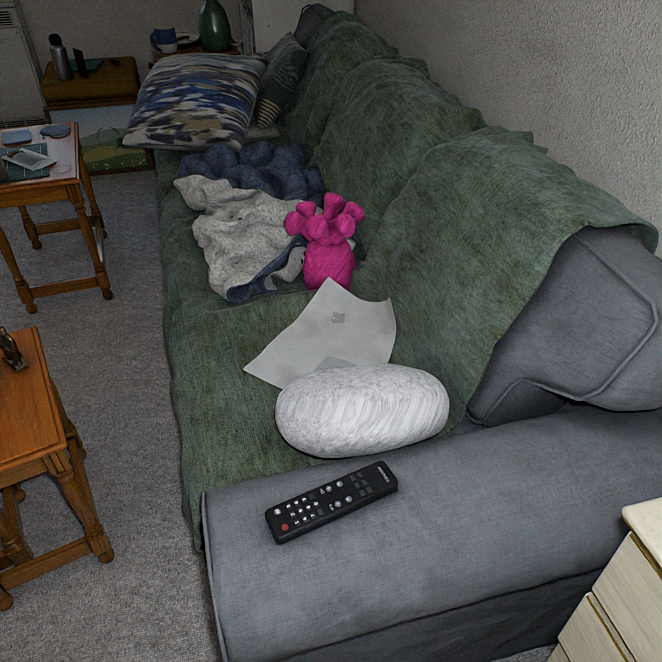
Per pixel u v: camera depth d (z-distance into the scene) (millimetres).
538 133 1312
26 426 1049
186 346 1188
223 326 1209
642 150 1027
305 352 1169
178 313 1285
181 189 1628
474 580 750
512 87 1381
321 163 1578
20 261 2249
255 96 1859
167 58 1885
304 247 1335
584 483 788
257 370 1117
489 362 930
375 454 845
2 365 1170
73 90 2677
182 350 1185
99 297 2075
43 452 1012
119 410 1665
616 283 771
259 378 1104
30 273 2188
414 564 725
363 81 1506
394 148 1301
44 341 1893
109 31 2972
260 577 692
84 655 1169
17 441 1023
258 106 1878
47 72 2770
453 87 1667
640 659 544
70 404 1682
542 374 849
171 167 1841
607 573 570
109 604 1245
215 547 711
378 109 1384
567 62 1179
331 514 720
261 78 1889
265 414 1040
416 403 839
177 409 1119
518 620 1028
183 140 1785
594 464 805
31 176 1740
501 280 910
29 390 1117
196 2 2988
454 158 1105
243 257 1328
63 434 1043
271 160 1760
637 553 521
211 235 1338
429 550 729
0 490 1380
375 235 1355
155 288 2118
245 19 2426
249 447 982
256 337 1190
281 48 1891
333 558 711
